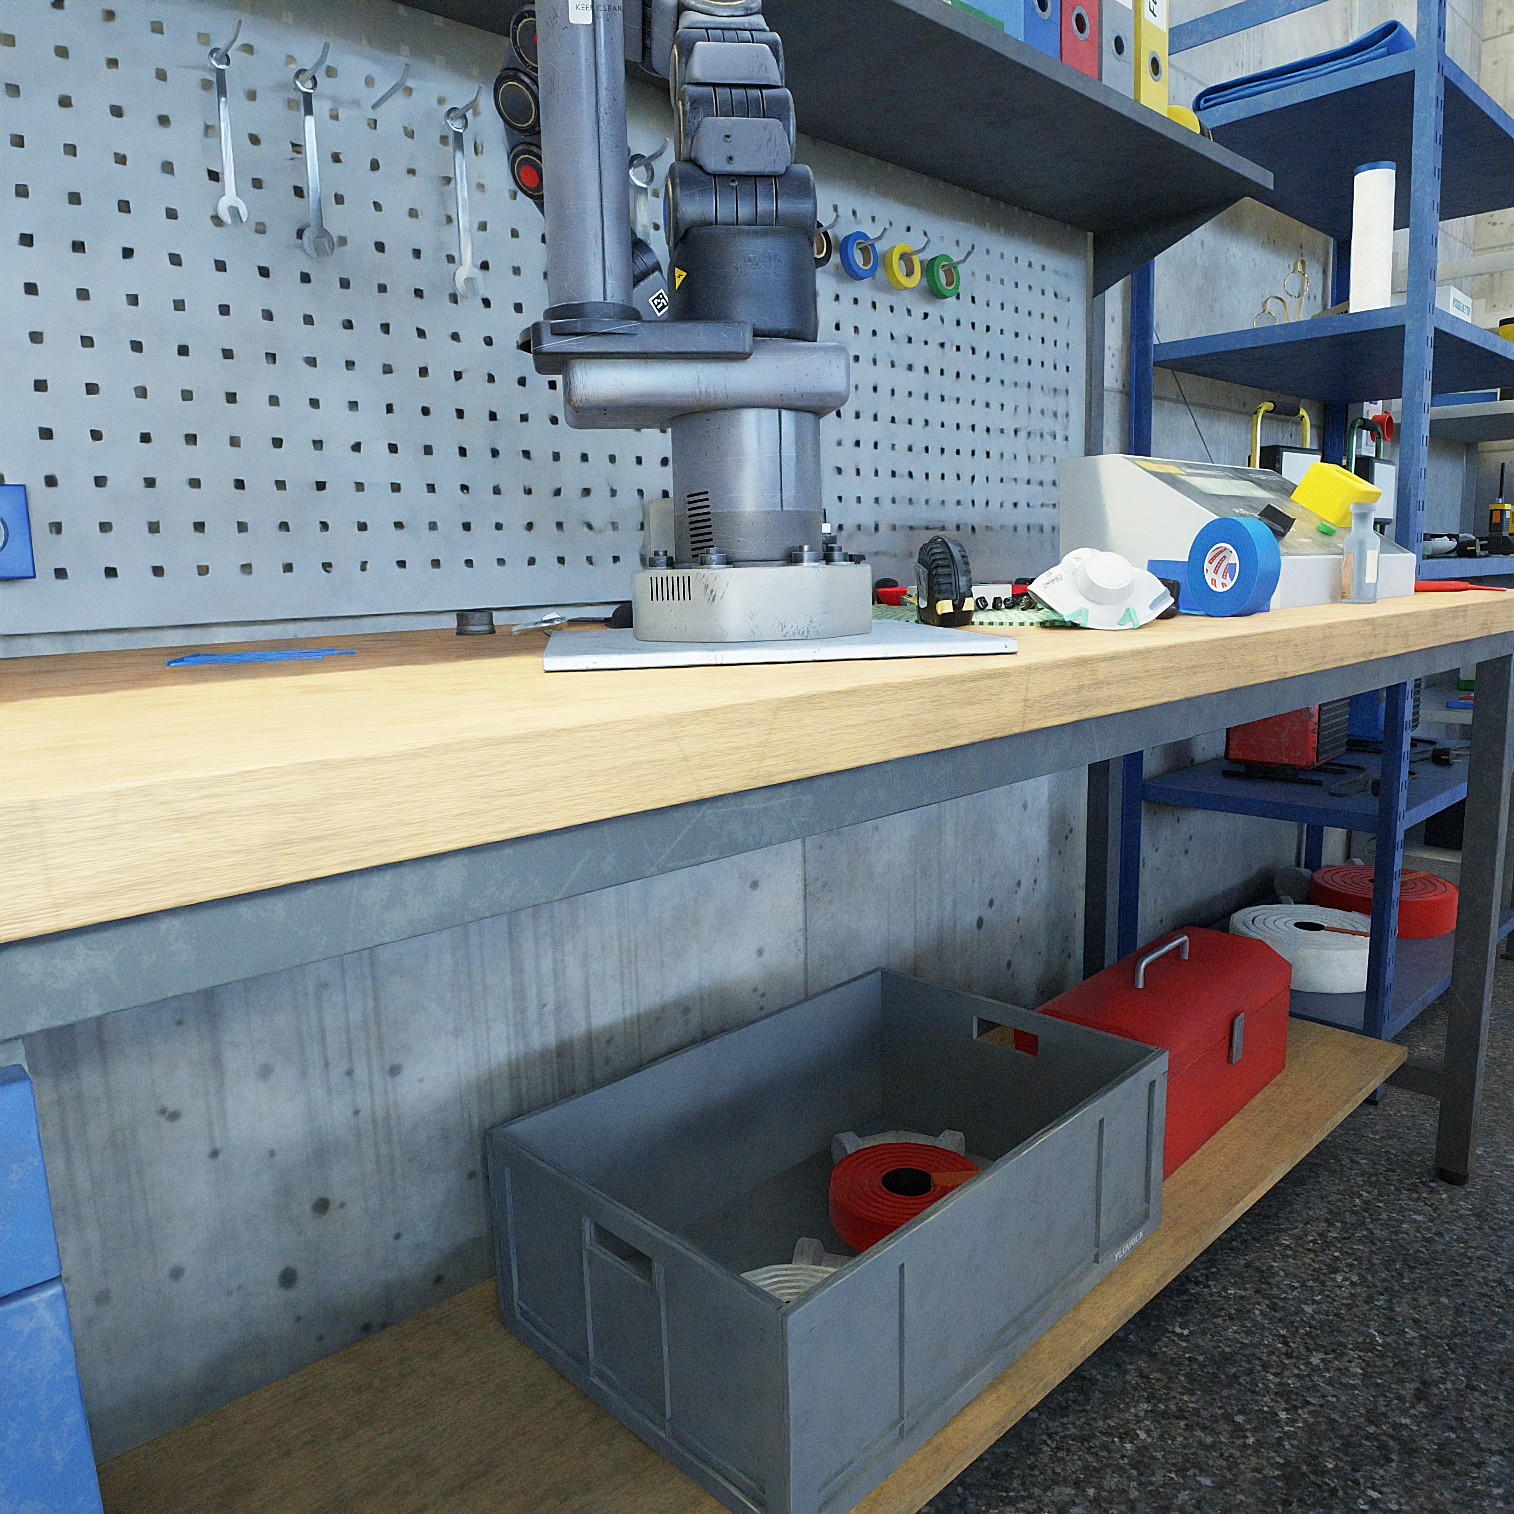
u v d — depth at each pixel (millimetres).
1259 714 956
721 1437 881
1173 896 2430
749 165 703
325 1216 1179
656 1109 1215
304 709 487
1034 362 1819
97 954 364
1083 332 1908
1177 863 2426
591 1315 995
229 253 984
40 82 872
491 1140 1068
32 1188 361
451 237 1124
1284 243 2496
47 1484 371
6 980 347
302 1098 1150
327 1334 1193
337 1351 1203
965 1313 977
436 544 1148
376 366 1086
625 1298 952
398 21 1063
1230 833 2595
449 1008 1257
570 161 653
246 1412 1005
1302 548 1207
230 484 1006
